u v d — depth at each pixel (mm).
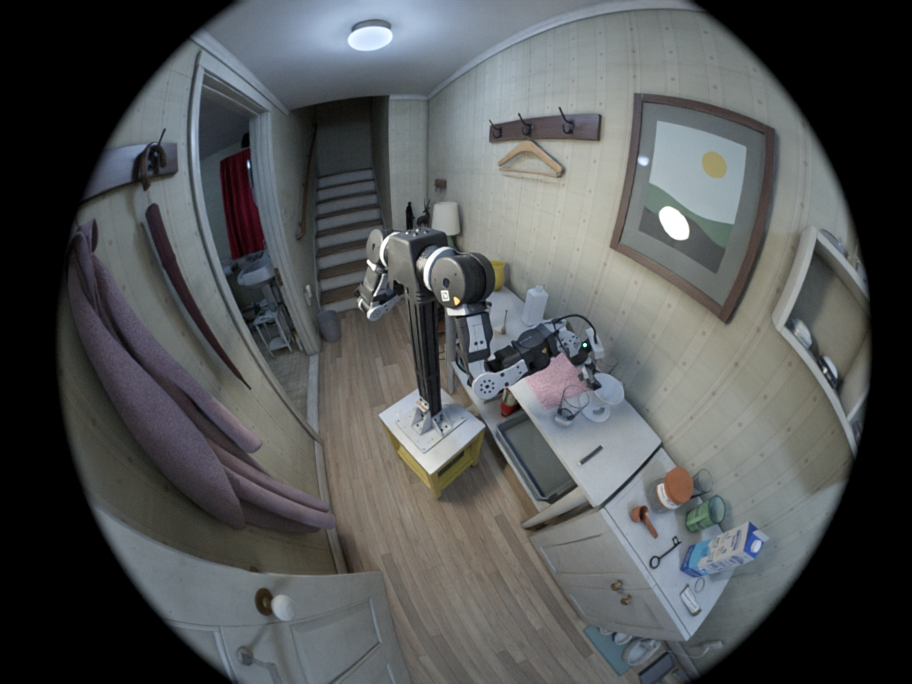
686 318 453
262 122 673
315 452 1136
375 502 1069
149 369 155
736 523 221
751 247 214
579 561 538
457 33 450
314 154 2365
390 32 354
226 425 356
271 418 778
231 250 1662
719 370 371
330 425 1413
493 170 1055
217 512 226
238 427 394
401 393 1673
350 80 825
